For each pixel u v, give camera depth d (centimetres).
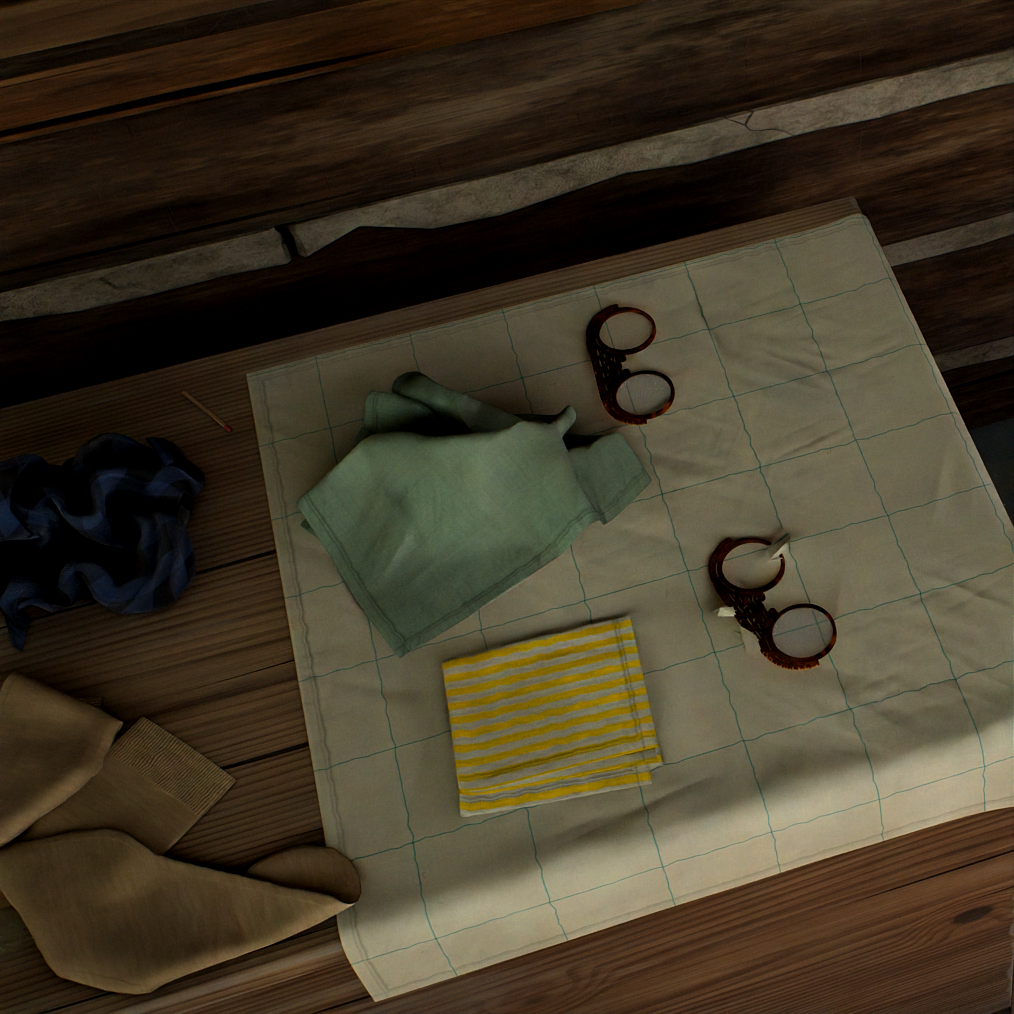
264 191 131.5
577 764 105.5
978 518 116.1
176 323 140.0
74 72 119.9
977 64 149.4
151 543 113.1
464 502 113.9
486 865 102.1
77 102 121.7
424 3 124.7
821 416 121.6
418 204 141.0
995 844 125.7
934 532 115.7
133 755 106.6
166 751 106.7
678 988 127.0
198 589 113.9
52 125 122.4
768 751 106.4
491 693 108.5
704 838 103.5
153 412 122.6
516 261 146.0
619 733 106.7
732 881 107.9
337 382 123.9
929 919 132.4
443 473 113.6
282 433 121.3
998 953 142.7
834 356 124.7
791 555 114.7
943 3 139.4
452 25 126.8
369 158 132.3
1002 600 112.4
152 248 133.5
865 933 130.4
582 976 120.0
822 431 120.8
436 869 102.1
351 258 142.0
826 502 117.2
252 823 104.1
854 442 120.2
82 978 98.1
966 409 185.1
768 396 122.7
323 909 99.5
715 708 108.2
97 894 101.0
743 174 148.1
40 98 120.5
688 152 146.0
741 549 115.1
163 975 97.6
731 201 148.9
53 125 122.5
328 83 128.1
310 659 110.6
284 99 127.6
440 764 106.2
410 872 102.0
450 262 144.3
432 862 102.4
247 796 105.2
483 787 104.6
